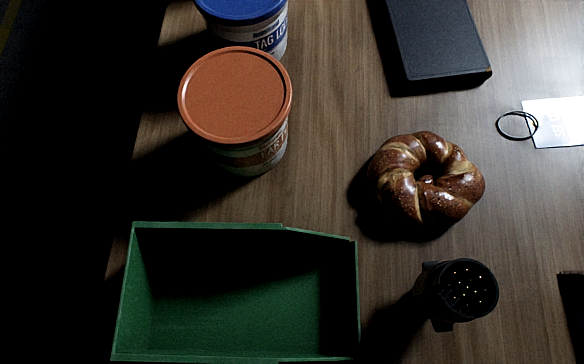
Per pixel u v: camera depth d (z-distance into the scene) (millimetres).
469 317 266
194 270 390
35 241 1308
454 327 365
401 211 375
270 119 344
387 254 391
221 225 332
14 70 1560
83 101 1495
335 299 374
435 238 395
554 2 492
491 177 415
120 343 310
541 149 423
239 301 378
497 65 463
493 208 403
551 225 394
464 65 443
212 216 413
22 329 1211
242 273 387
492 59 467
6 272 1275
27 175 1395
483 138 431
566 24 479
